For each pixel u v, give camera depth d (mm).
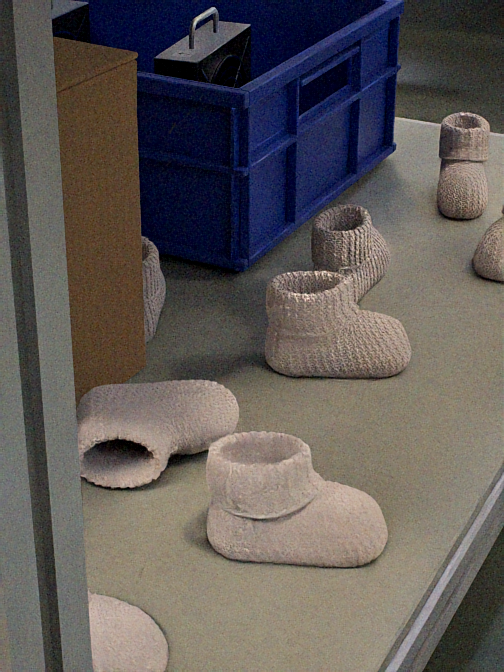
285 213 1134
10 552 338
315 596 742
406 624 726
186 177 1069
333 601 738
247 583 751
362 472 846
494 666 901
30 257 319
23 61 300
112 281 895
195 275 1087
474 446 873
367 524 757
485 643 921
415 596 743
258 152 1065
